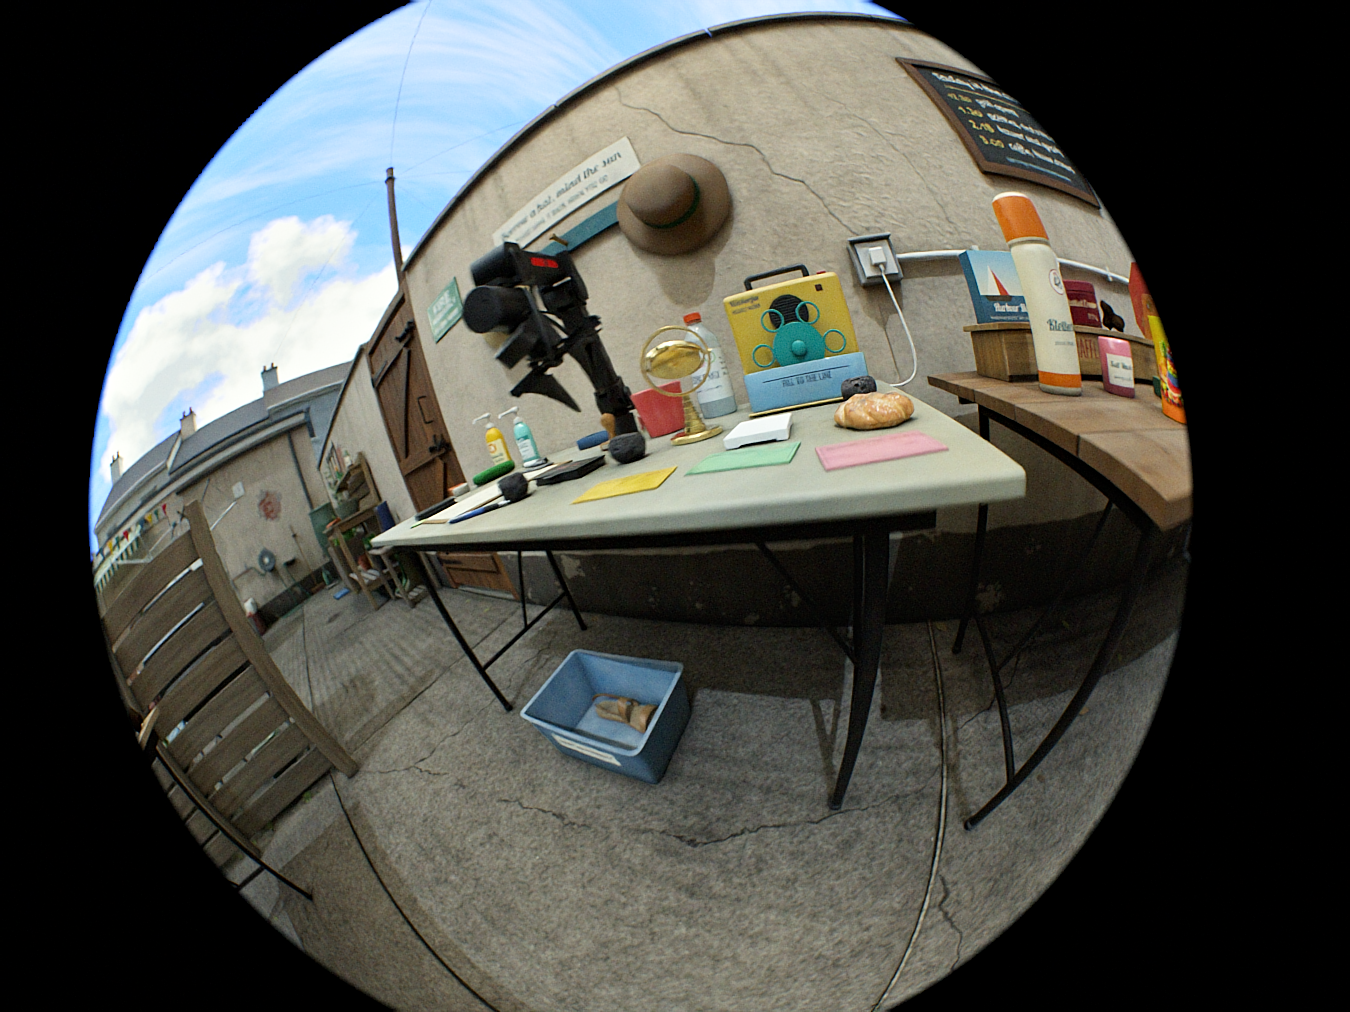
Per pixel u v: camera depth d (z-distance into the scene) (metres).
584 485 0.451
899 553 0.791
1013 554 0.578
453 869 0.447
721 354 0.669
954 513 0.664
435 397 1.516
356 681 1.392
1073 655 0.310
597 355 0.684
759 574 1.053
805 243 0.595
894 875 0.240
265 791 0.366
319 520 3.962
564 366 1.076
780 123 0.428
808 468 0.246
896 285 0.532
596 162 0.680
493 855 0.507
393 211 3.456
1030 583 0.554
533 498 0.486
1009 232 0.137
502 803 0.675
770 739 0.700
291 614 3.380
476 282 0.375
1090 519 0.357
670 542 0.338
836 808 0.445
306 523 4.134
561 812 0.637
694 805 0.593
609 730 0.878
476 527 0.431
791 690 0.818
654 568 1.258
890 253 0.473
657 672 0.855
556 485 0.524
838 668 0.817
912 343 0.530
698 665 1.044
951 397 0.569
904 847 0.285
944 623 0.745
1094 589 0.361
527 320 0.403
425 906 0.305
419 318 1.349
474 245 1.016
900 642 0.783
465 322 0.353
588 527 0.312
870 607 0.282
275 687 0.589
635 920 0.333
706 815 0.558
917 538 0.748
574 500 0.376
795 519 0.215
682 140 0.562
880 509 0.182
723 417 0.676
